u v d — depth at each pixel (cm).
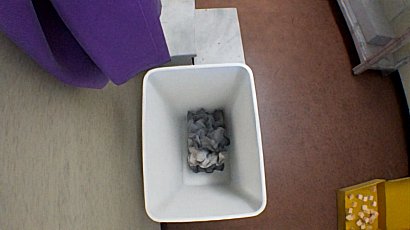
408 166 94.9
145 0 16.9
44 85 23.1
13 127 17.1
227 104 83.1
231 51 81.1
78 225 27.1
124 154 52.0
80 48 23.2
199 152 76.9
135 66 25.7
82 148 32.4
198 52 80.7
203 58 80.1
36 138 21.1
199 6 116.3
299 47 110.9
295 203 90.9
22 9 10.1
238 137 71.9
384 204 84.0
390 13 95.9
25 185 17.9
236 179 79.7
